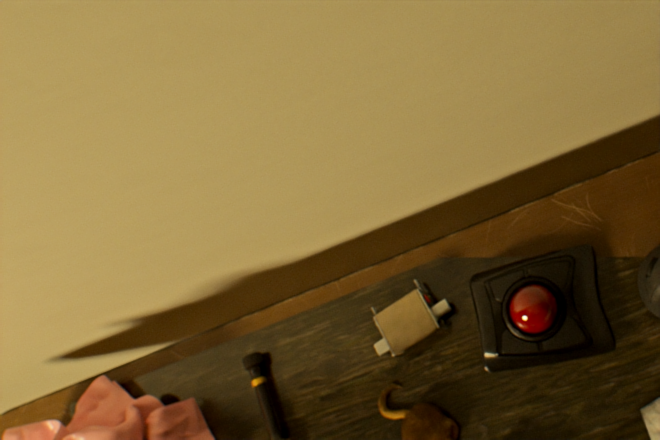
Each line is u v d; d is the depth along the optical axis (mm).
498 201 825
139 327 774
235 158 489
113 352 828
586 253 650
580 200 678
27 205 447
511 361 621
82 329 711
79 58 338
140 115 400
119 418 663
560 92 589
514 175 754
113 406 666
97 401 670
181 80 383
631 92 650
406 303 643
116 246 554
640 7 499
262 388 656
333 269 839
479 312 631
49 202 453
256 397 667
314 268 807
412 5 396
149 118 406
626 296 644
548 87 571
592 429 614
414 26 417
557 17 469
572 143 725
